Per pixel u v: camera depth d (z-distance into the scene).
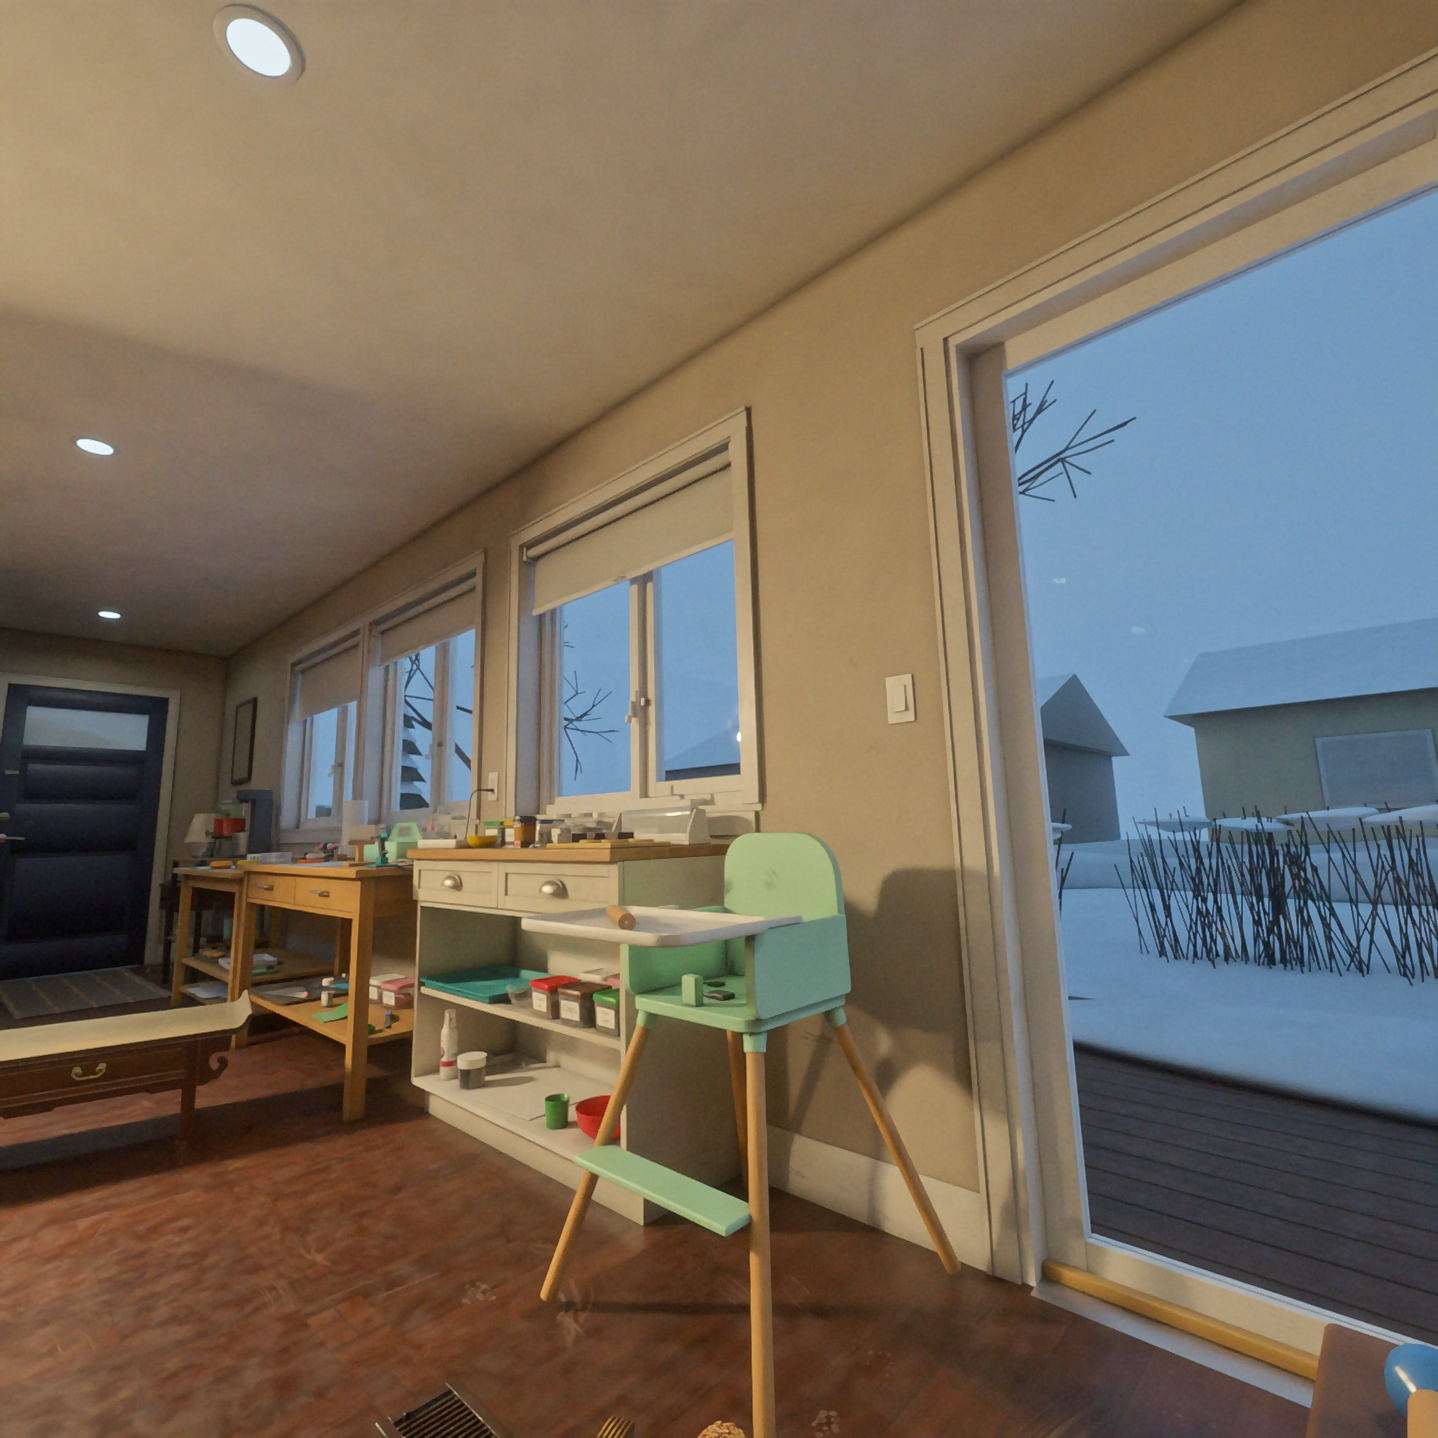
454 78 1.507
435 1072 2.461
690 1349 1.284
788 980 1.354
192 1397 1.201
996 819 1.579
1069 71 1.523
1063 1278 1.430
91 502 3.328
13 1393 1.219
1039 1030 1.543
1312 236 1.358
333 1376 1.240
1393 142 1.255
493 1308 1.409
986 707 1.617
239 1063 3.010
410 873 2.557
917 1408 1.142
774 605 2.066
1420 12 1.220
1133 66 1.516
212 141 1.630
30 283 2.027
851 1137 1.738
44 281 2.021
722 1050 1.946
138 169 1.693
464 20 1.400
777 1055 1.908
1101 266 1.537
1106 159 1.551
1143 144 1.503
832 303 2.028
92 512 3.428
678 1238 1.636
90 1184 1.966
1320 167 1.300
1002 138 1.668
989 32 1.444
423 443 2.898
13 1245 1.673
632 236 1.917
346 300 2.120
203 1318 1.400
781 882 1.639
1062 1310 1.363
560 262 1.998
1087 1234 1.460
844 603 1.902
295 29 1.409
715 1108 1.901
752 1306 1.126
